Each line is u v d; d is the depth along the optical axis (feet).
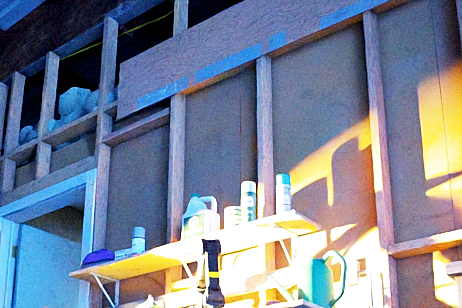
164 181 12.146
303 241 10.058
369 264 9.319
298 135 10.540
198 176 11.658
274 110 10.946
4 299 14.246
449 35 9.315
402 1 9.847
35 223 16.338
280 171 10.601
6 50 17.208
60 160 14.238
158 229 11.972
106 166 13.109
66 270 15.678
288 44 10.650
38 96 20.944
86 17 15.274
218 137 11.572
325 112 10.321
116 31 13.967
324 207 9.963
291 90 10.821
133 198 12.554
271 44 10.832
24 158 15.112
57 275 15.422
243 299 10.500
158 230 11.966
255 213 9.653
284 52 11.062
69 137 14.227
